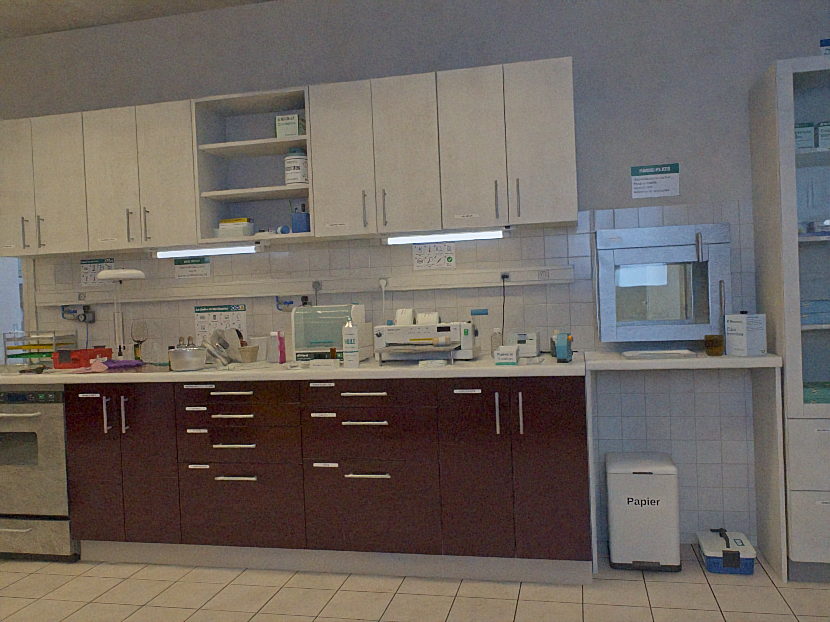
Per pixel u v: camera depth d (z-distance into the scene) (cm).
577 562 290.4
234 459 316.8
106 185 356.7
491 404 290.5
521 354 321.6
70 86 398.6
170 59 384.4
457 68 349.9
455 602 278.9
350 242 363.7
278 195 355.8
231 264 378.9
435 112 318.5
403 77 321.4
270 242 360.7
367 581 303.1
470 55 348.3
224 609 281.3
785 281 277.4
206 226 351.7
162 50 385.4
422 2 352.9
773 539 295.6
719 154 324.2
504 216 312.9
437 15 351.4
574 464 283.7
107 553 339.5
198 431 320.3
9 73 407.3
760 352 289.4
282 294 367.4
